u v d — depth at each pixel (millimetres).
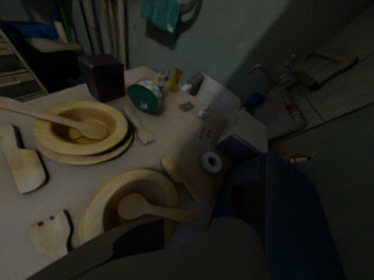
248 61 685
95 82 198
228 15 583
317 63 490
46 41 785
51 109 165
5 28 661
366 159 214
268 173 166
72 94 227
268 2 511
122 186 151
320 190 242
